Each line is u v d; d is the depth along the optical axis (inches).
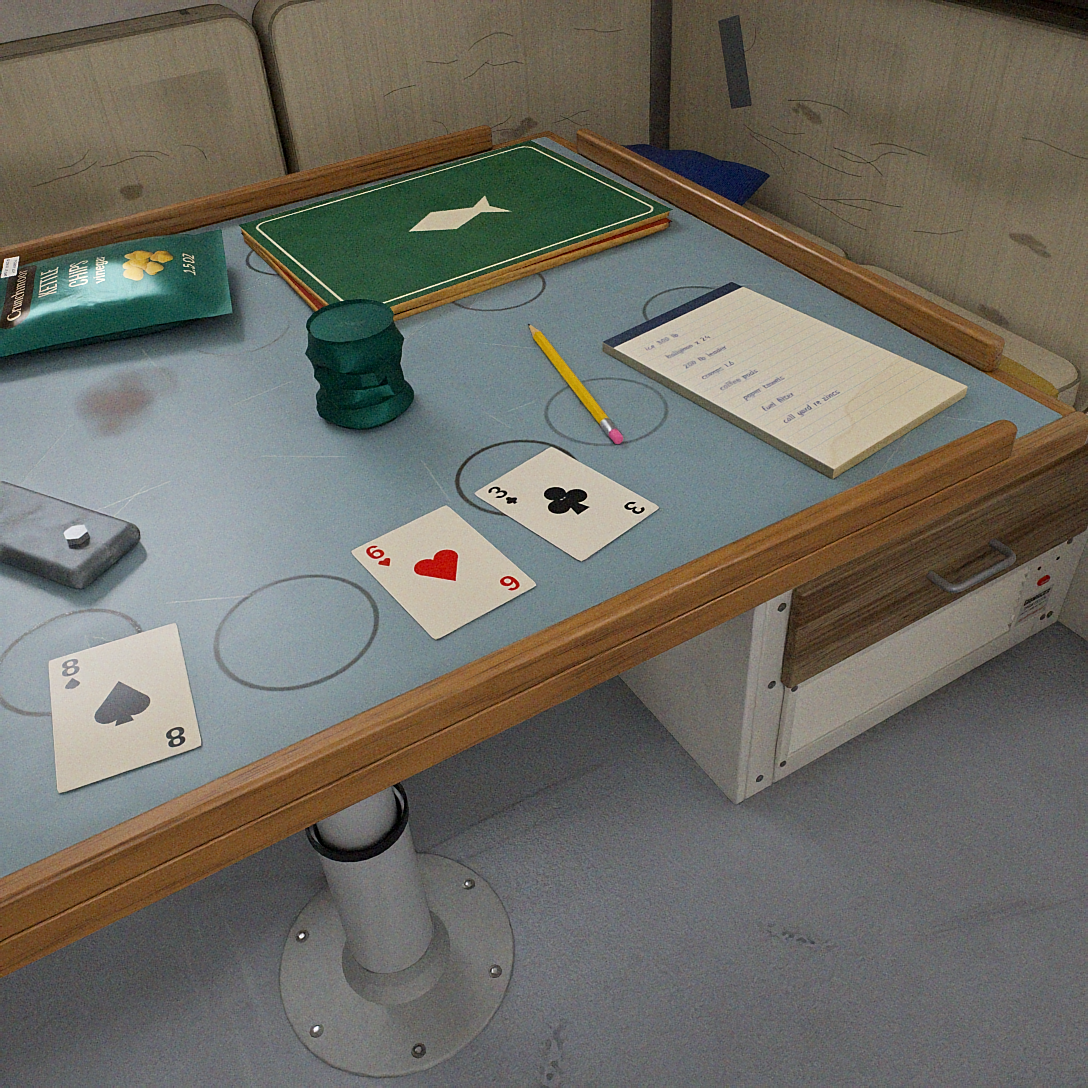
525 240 32.88
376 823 37.38
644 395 26.61
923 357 27.24
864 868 47.66
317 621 20.98
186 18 51.30
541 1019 43.23
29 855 17.16
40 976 45.91
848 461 23.57
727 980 44.05
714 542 22.14
